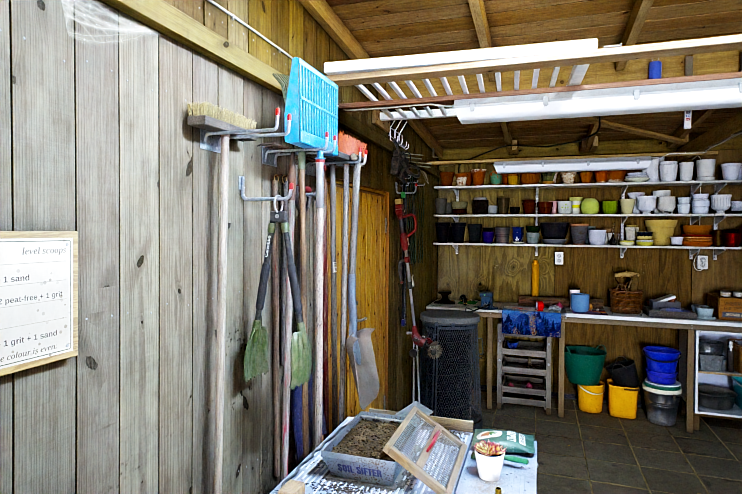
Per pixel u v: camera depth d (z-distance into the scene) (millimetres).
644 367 4937
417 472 1597
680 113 4071
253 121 1803
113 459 1341
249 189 1945
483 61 1980
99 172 1285
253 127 1831
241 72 1847
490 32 2756
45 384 1153
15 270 1051
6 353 1036
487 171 5370
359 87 2366
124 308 1368
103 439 1309
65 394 1202
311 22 2449
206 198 1694
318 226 2002
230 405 1843
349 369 3030
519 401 4771
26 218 1105
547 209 4905
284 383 2014
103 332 1303
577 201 4976
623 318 4441
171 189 1533
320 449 1925
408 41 2893
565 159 4474
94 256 1274
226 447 1823
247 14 1920
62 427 1196
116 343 1344
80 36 1229
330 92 2102
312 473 1749
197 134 1646
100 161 1287
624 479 3493
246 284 1934
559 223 4849
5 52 1060
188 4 1604
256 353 1906
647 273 4915
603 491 3329
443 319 4243
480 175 5094
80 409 1242
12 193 1080
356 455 1728
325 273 2440
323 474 1740
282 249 2178
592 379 4704
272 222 1836
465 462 1841
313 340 2256
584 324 5098
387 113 2887
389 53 3061
